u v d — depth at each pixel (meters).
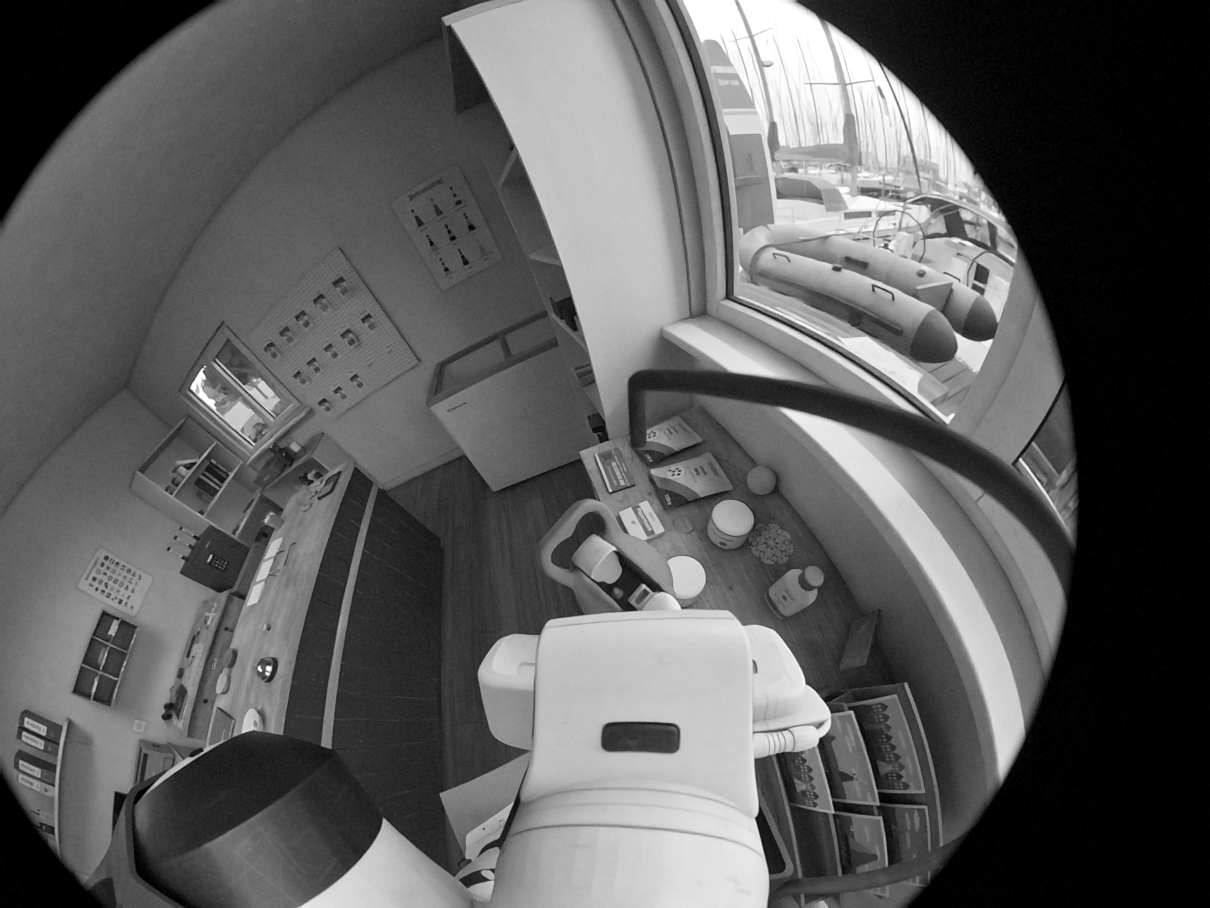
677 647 0.062
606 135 0.310
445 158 0.920
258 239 1.006
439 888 0.050
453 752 1.087
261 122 0.455
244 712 0.599
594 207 0.427
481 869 0.205
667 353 0.699
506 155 0.591
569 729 0.066
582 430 1.644
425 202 1.080
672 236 0.462
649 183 0.378
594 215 0.440
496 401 1.447
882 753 0.120
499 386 1.381
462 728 1.151
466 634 1.466
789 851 0.145
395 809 0.701
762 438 0.533
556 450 1.748
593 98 0.252
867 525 0.284
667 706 0.058
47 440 0.594
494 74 0.219
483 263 1.376
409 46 0.411
